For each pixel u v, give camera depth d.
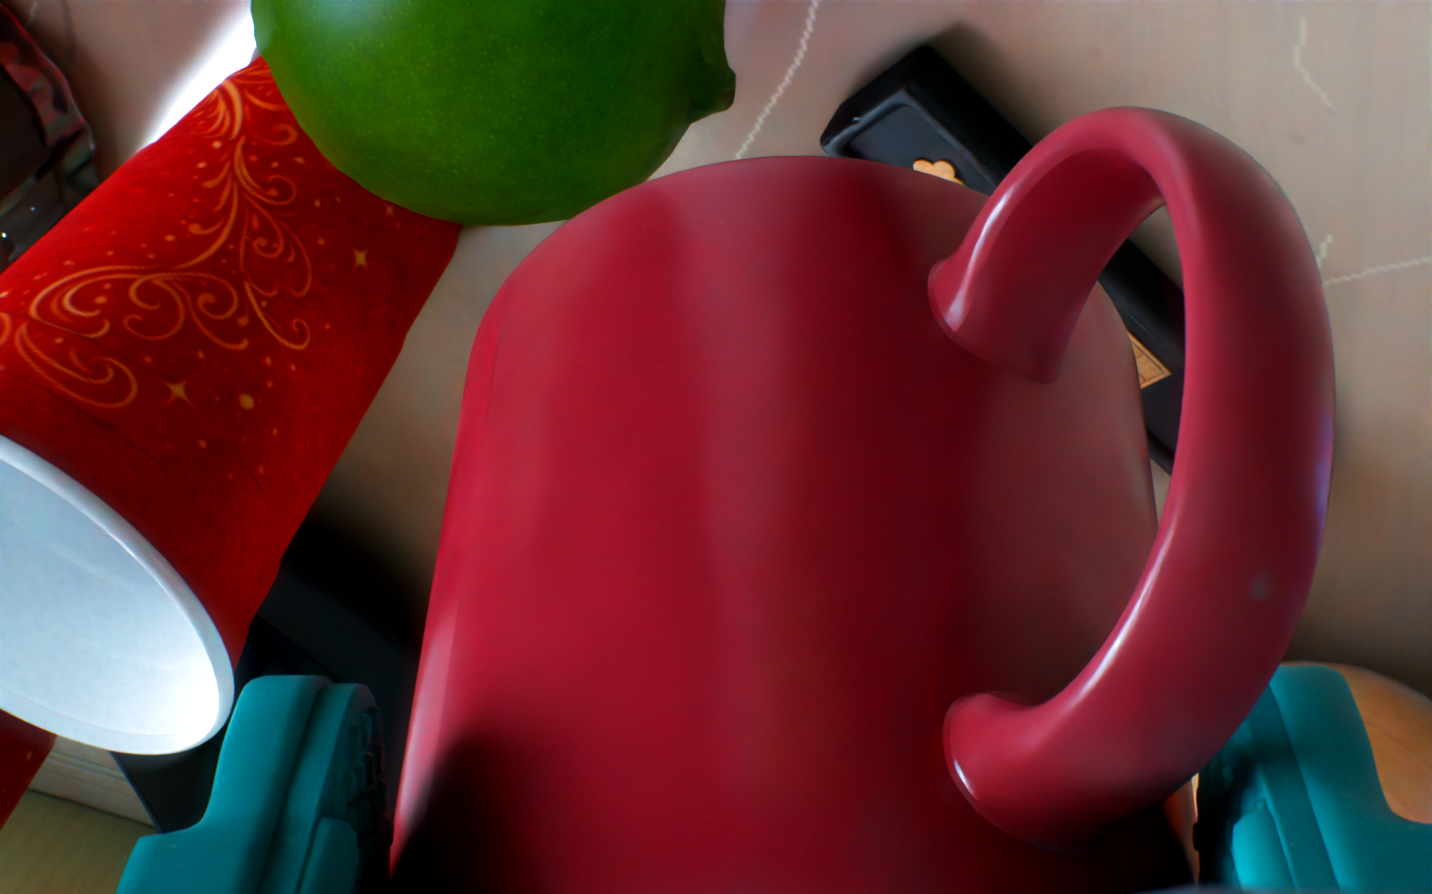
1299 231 0.197
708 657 0.200
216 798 0.186
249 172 0.372
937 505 0.214
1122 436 0.243
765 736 0.193
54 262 0.356
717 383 0.224
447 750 0.212
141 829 0.681
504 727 0.206
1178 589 0.176
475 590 0.224
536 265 0.254
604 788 0.193
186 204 0.364
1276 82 0.322
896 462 0.216
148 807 0.509
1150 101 0.333
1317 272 0.195
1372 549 0.382
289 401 0.359
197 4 0.404
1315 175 0.331
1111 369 0.249
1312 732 0.188
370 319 0.379
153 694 0.377
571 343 0.238
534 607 0.214
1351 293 0.344
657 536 0.212
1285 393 0.182
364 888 0.199
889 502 0.213
